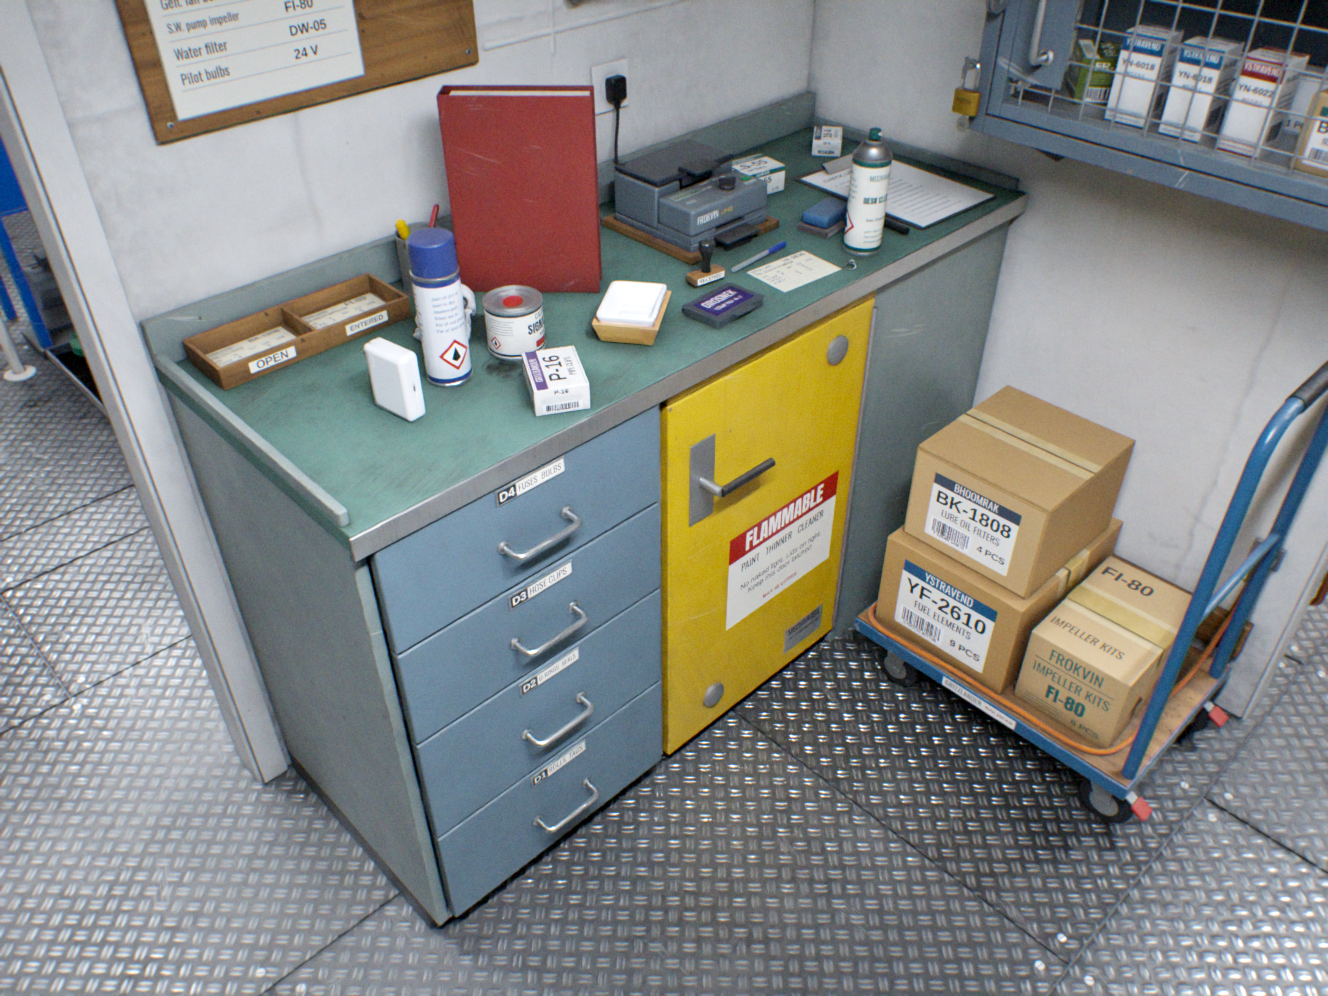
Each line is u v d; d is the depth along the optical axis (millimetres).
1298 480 1790
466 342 1489
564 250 1686
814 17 2227
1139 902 1887
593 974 1790
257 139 1529
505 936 1844
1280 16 1613
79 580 2568
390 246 1730
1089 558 2054
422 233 1404
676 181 1838
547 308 1689
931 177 2092
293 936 1847
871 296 1844
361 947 1830
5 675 2328
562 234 1669
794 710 2236
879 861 1955
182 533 1720
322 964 1807
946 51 2044
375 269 1730
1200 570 2127
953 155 2130
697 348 1588
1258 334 1848
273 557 1552
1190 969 1790
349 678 1535
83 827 2022
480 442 1401
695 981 1779
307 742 1928
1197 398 1978
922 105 2132
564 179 1615
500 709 1609
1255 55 1434
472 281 1723
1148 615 1973
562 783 1826
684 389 1564
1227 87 1512
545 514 1481
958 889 1909
